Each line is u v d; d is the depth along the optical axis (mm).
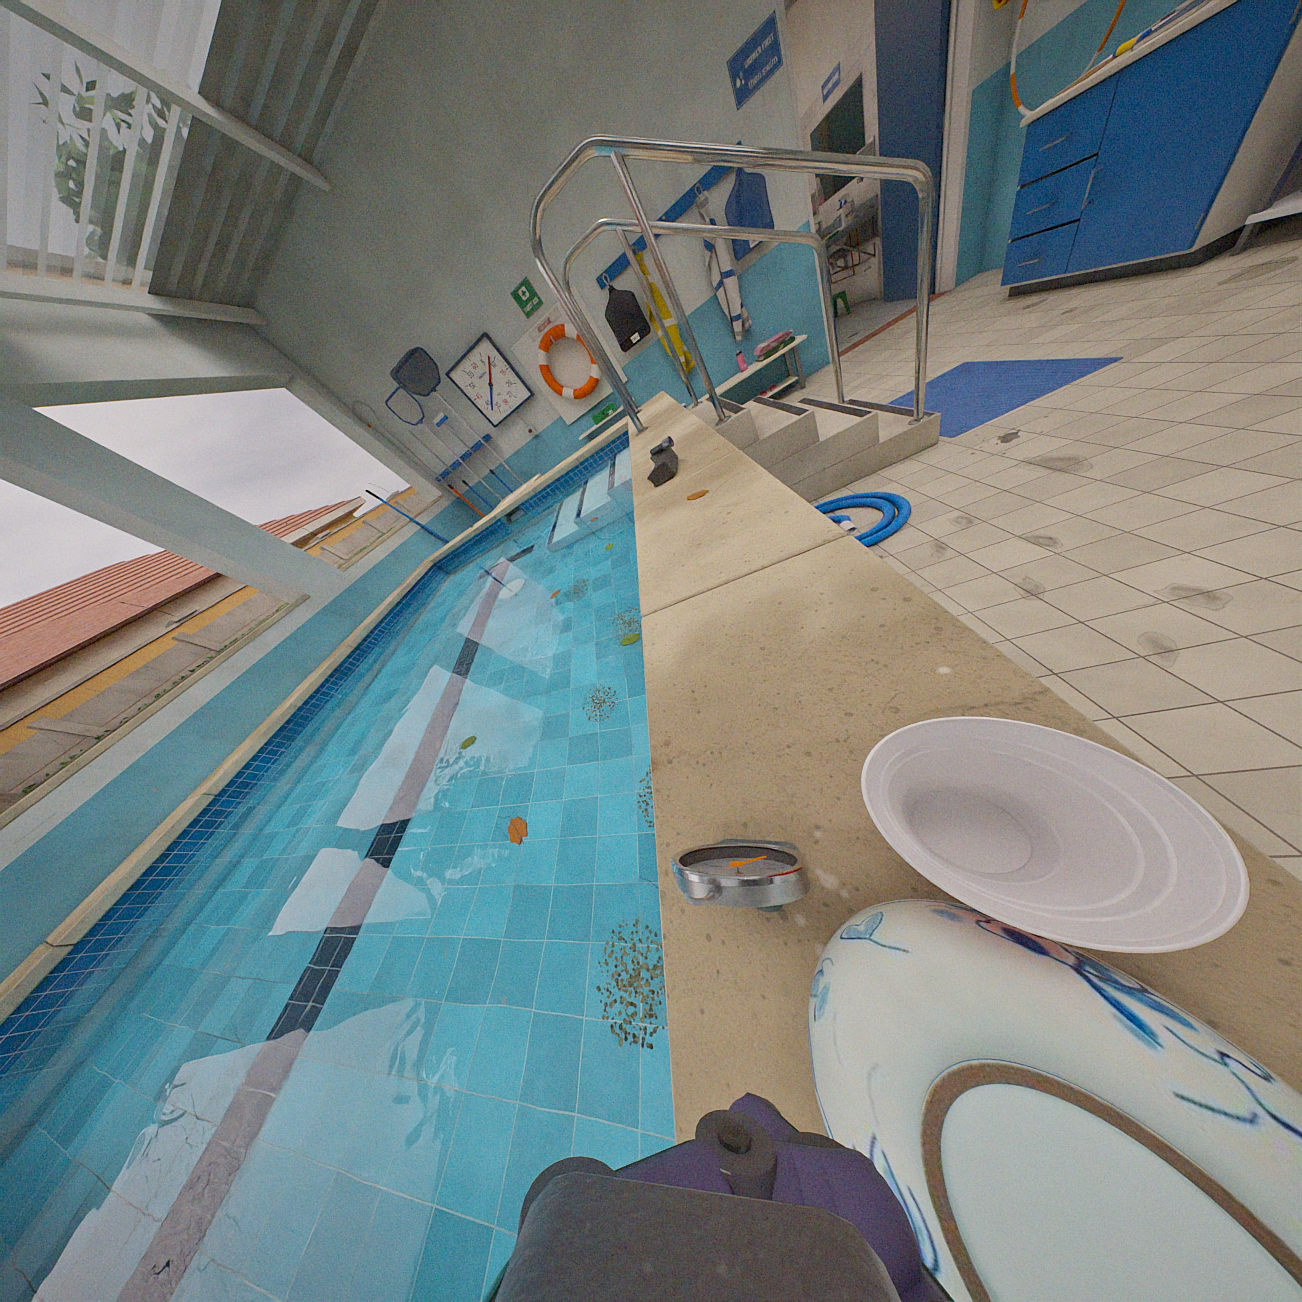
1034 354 1647
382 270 2623
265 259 2514
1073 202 1653
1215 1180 65
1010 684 207
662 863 246
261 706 1836
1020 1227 73
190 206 1976
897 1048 99
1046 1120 79
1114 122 1427
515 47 1928
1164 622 763
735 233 1491
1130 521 936
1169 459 990
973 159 2269
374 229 2457
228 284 2476
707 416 1726
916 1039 98
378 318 2847
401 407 3388
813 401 1925
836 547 368
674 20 1877
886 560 1293
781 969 179
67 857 1223
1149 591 813
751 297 2792
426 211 2395
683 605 449
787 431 1522
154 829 1395
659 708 349
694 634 398
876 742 225
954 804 184
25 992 964
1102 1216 70
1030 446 1290
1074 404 1312
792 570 381
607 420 3526
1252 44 1105
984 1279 71
